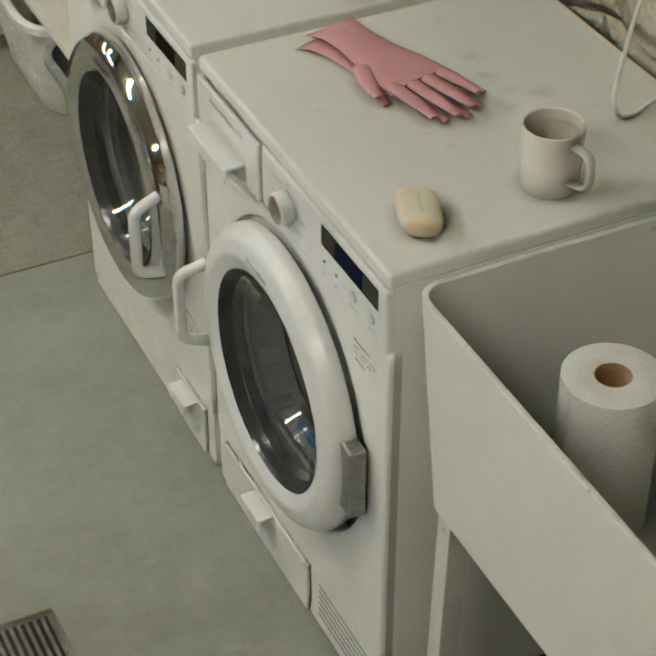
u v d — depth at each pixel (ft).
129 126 9.220
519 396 7.446
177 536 9.752
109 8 9.218
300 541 9.051
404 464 7.686
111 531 9.781
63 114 13.192
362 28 8.420
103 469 10.174
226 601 9.375
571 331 7.378
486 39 8.485
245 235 8.119
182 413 10.080
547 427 7.627
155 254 9.459
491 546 7.007
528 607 6.856
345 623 8.773
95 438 10.383
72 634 9.191
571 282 7.226
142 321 10.743
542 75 8.221
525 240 7.220
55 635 9.176
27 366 10.900
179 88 8.699
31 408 10.591
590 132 7.832
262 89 8.115
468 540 7.225
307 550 8.985
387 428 7.508
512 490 6.613
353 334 7.541
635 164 7.631
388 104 7.987
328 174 7.563
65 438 10.382
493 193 7.453
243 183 8.304
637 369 6.902
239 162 8.142
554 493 6.262
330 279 7.577
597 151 7.711
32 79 13.322
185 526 9.814
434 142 7.765
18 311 11.333
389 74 8.083
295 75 8.214
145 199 9.163
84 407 10.600
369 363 7.465
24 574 9.524
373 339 7.353
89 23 9.948
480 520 7.024
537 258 7.068
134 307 10.825
